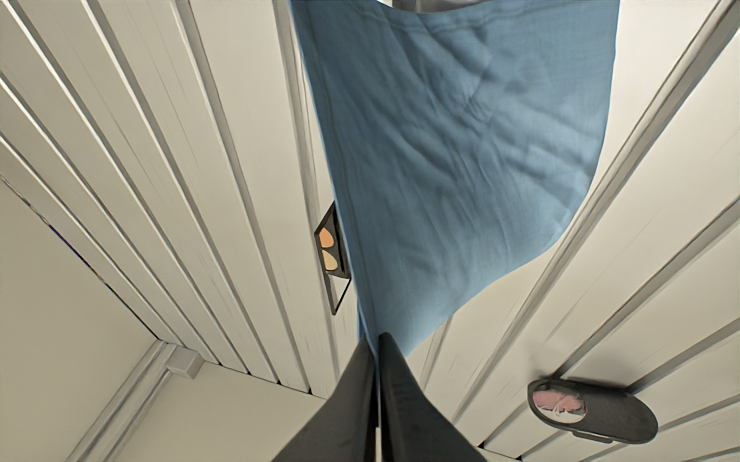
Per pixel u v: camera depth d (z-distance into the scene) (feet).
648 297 0.746
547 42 0.457
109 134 0.851
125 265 1.388
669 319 0.767
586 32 0.438
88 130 0.862
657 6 0.416
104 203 1.091
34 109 0.864
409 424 0.176
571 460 1.537
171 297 1.525
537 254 0.541
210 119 0.727
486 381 1.227
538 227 0.506
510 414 1.468
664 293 0.719
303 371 1.762
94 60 0.703
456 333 1.053
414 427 0.174
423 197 0.378
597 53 0.449
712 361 0.825
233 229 0.991
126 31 0.636
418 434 0.169
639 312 0.777
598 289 0.762
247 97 0.663
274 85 0.628
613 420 0.945
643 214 0.606
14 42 0.731
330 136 0.247
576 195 0.533
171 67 0.663
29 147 0.987
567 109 0.490
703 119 0.483
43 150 0.978
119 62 0.699
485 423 1.511
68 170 1.015
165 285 1.418
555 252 0.722
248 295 1.265
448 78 0.459
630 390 1.034
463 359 1.156
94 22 0.644
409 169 0.371
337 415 0.184
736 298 0.680
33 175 1.092
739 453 1.090
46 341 1.409
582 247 0.693
